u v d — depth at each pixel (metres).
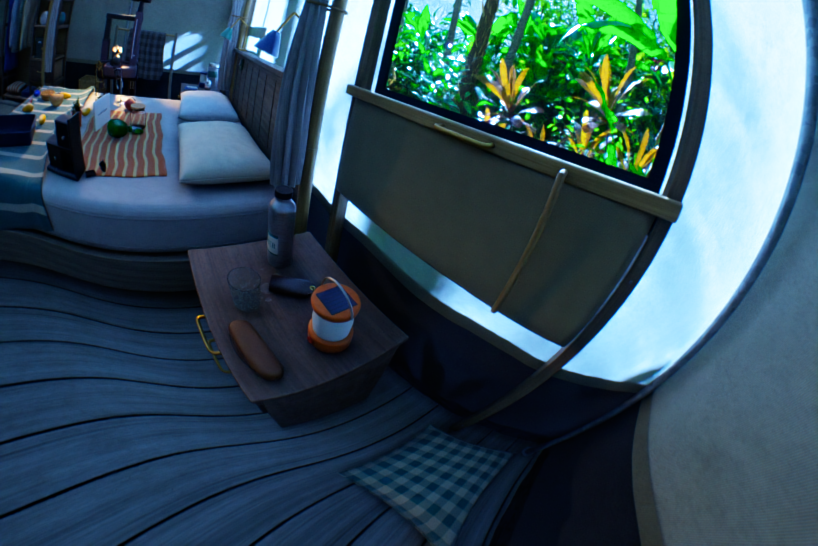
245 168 0.908
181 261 0.633
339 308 0.382
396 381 0.644
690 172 0.220
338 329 0.370
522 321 0.355
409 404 0.523
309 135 0.891
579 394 0.208
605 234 0.303
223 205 0.783
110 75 1.400
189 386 0.261
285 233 0.582
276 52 0.902
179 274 0.625
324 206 1.018
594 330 0.267
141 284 0.499
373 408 0.488
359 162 0.738
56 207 0.251
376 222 0.664
